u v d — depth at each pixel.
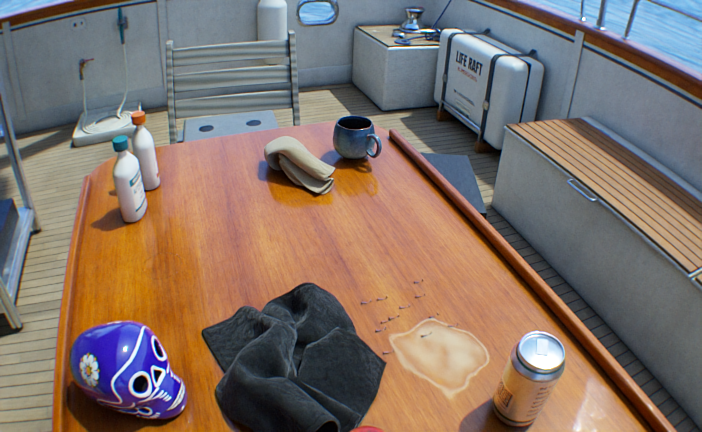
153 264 0.764
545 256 2.004
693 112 1.695
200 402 0.554
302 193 0.972
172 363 0.600
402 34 3.183
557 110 2.529
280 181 1.006
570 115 2.440
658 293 1.428
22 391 1.237
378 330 0.680
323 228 0.879
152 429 0.509
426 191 1.004
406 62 3.105
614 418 0.549
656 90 1.864
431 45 3.116
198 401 0.555
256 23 3.185
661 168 1.870
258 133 1.193
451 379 0.613
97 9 2.668
